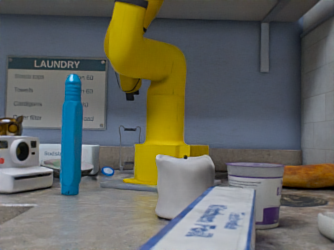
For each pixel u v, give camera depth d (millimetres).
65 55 1152
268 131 1158
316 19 1075
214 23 1168
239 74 1163
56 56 1151
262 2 1012
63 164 605
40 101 1139
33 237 349
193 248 159
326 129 981
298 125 1161
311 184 727
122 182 727
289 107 1163
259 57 1168
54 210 480
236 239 175
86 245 327
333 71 948
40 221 416
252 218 226
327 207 543
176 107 736
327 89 980
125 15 658
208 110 1156
